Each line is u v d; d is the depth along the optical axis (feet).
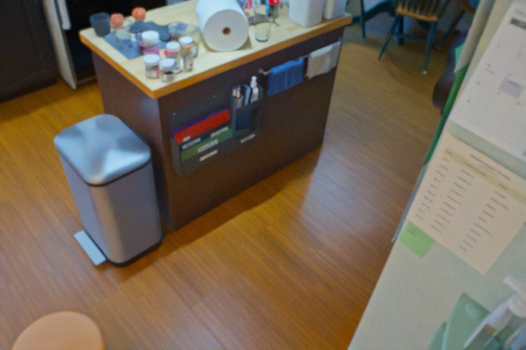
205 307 6.882
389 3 13.954
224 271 7.378
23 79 10.067
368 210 8.562
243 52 6.584
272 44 6.823
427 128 10.602
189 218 7.987
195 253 7.603
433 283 3.683
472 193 3.002
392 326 4.385
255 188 8.807
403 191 8.996
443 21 14.483
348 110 10.929
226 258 7.568
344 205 8.619
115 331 6.501
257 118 7.476
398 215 8.514
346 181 9.106
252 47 6.712
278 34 7.076
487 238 3.076
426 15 11.724
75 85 10.715
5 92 10.006
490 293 3.271
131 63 6.187
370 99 11.345
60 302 6.774
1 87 9.812
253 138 7.587
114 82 6.842
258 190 8.772
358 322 6.849
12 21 9.193
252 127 7.709
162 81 5.897
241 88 6.972
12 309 6.629
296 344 6.536
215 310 6.856
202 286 7.148
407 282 3.925
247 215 8.289
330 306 7.024
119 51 6.407
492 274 3.181
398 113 10.975
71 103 10.486
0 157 9.013
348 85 11.762
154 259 7.462
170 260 7.468
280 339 6.578
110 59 6.339
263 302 7.007
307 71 7.788
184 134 6.528
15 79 9.962
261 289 7.175
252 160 8.329
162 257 7.501
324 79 8.456
